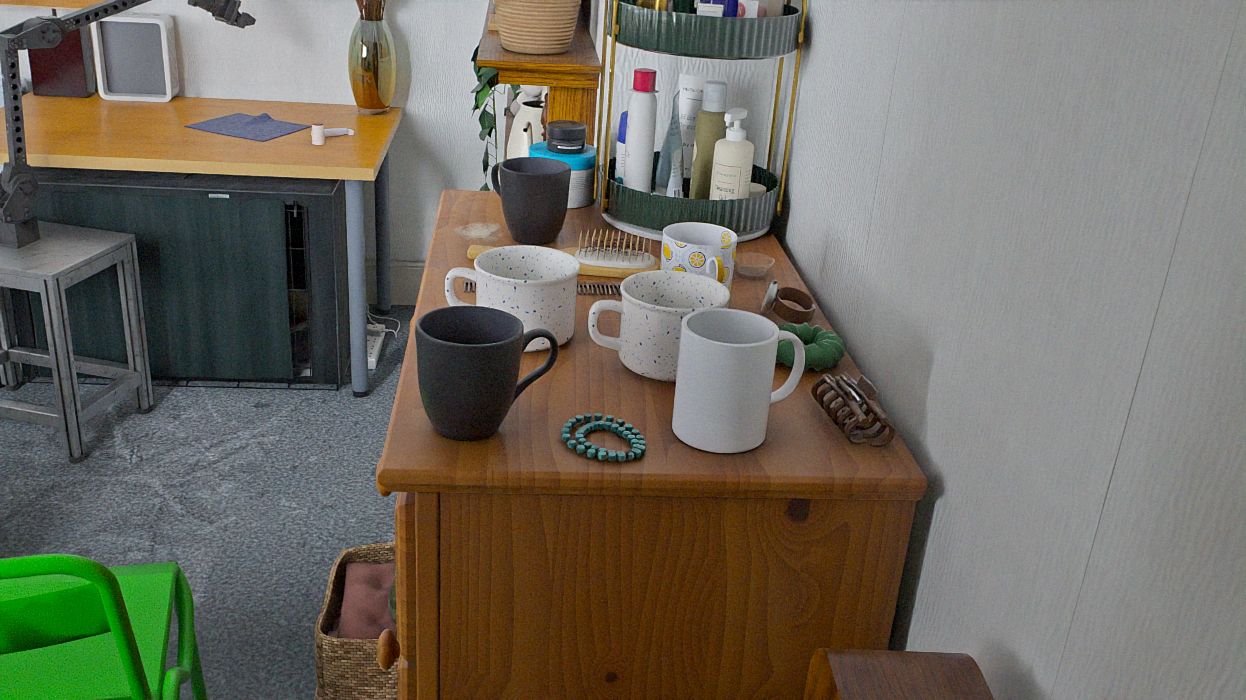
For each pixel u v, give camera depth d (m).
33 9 3.747
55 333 2.915
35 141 3.230
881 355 1.137
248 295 3.411
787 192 1.546
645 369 1.083
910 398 1.052
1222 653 0.587
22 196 2.984
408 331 4.025
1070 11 0.768
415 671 1.024
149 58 3.751
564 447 0.960
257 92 3.909
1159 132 0.658
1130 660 0.673
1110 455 0.701
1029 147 0.823
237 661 2.396
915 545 1.028
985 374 0.888
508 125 2.468
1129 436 0.680
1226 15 0.599
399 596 1.000
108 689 1.677
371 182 4.067
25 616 1.416
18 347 3.383
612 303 1.086
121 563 2.681
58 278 2.878
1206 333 0.608
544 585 0.980
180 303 3.395
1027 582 0.807
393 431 0.966
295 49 3.861
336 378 3.541
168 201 3.276
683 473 0.934
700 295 1.137
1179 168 0.637
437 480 0.913
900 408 1.078
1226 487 0.588
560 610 0.992
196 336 3.444
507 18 1.788
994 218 0.880
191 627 1.901
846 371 1.141
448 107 3.980
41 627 1.440
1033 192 0.815
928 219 1.019
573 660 1.015
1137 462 0.671
